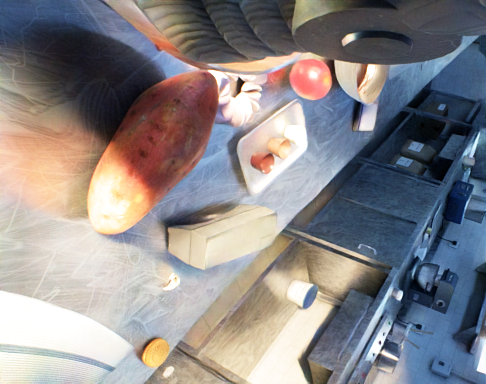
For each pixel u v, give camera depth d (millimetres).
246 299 1919
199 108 319
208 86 329
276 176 603
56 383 362
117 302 383
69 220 314
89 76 297
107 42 302
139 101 309
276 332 2405
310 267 2555
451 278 2411
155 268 430
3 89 275
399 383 2320
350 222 2452
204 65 134
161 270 442
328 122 733
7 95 277
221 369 1615
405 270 2324
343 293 2609
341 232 2374
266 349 2346
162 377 1533
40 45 281
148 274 420
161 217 415
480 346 2662
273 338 2392
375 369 2058
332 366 1659
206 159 458
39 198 297
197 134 322
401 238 2382
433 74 1352
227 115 438
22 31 277
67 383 368
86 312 356
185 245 431
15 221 295
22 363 336
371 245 2311
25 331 325
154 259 424
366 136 947
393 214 2518
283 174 645
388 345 2080
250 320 2030
